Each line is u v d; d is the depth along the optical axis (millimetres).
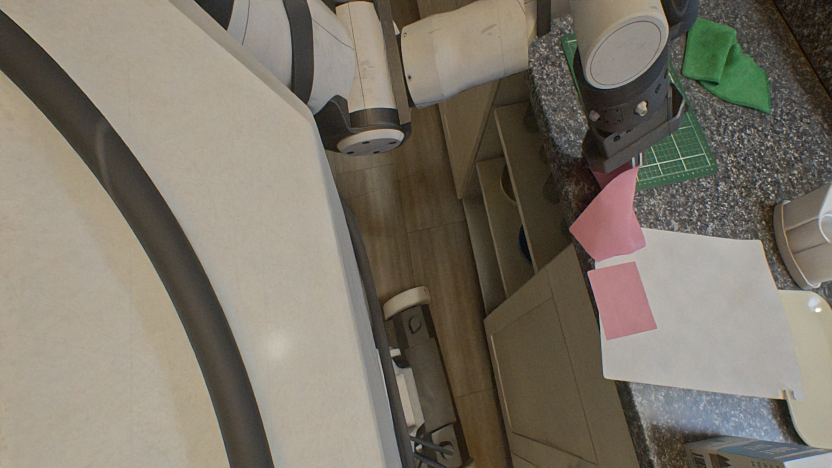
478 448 1295
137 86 59
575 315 658
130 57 60
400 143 388
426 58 337
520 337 976
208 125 67
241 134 72
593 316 600
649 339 518
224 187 64
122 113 55
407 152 1645
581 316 638
